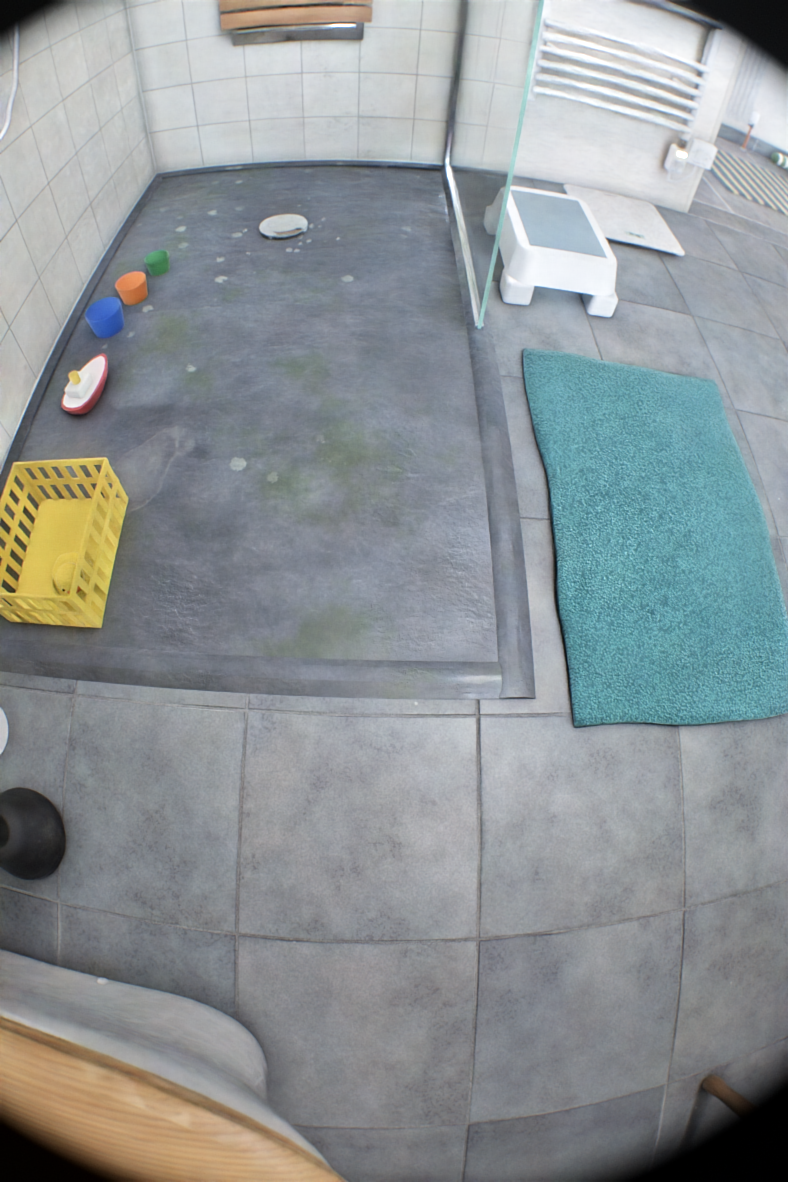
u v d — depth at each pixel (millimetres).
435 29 982
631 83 983
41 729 738
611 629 815
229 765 735
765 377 1096
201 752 740
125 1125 197
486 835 704
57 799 698
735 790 721
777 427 1029
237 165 1386
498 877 680
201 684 775
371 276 1142
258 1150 202
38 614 803
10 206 754
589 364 1040
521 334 1084
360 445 945
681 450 965
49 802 686
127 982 595
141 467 921
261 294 1110
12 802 629
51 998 420
